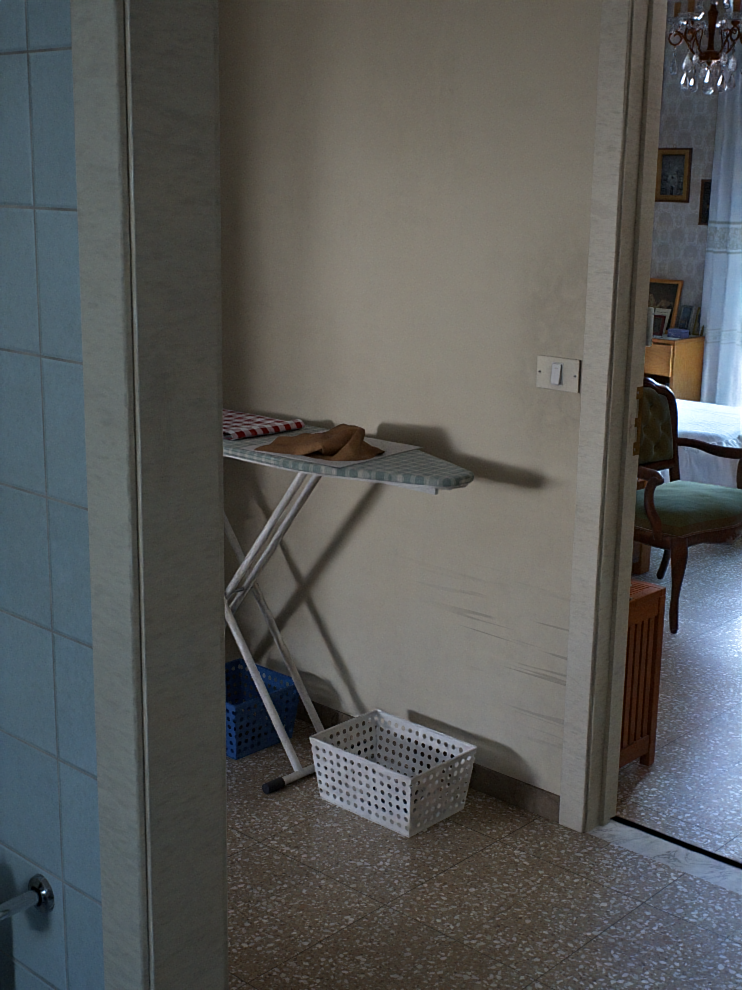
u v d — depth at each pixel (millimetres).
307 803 3355
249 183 3659
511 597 3269
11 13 1321
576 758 3198
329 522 3661
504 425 3198
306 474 3333
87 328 1299
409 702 3565
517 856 3112
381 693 3631
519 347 3131
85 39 1229
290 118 3514
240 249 3727
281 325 3664
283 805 3342
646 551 5336
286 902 2899
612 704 3192
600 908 2896
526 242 3070
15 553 1478
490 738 3390
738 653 4469
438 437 3345
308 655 3808
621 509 3076
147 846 1395
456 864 3071
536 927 2819
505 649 3309
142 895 1402
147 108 1232
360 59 3319
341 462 3137
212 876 1468
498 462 3229
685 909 2898
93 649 1382
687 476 5802
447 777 3370
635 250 2942
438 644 3459
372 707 3664
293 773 3466
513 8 2992
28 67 1316
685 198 7521
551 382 3066
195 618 1384
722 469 5679
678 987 2618
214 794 1448
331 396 3578
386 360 3422
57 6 1269
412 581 3486
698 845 3177
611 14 2815
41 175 1331
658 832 3237
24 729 1526
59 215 1321
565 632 3175
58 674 1458
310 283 3563
